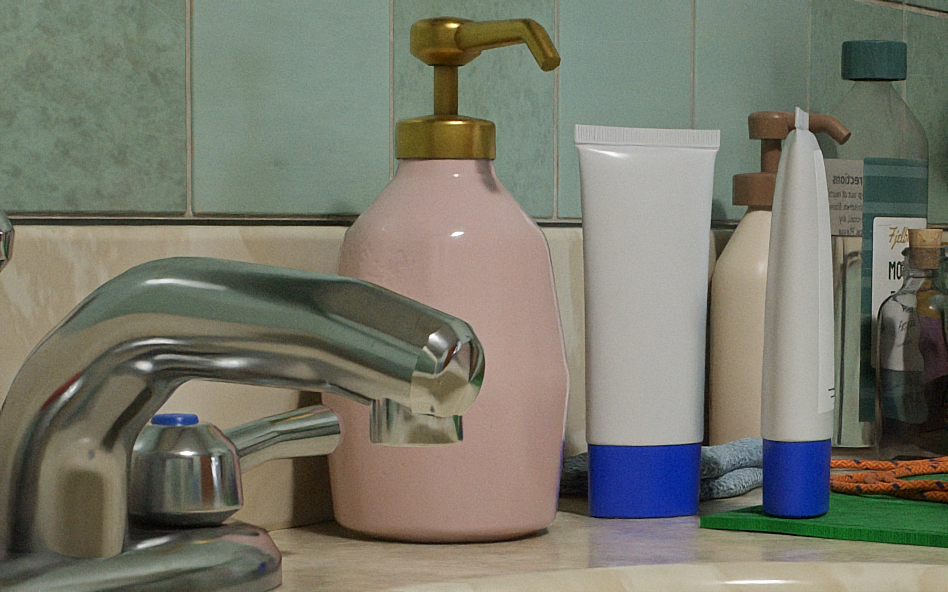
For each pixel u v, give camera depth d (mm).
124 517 640
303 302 582
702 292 872
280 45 829
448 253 781
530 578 724
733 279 1035
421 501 788
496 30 778
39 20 730
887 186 1122
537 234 804
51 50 735
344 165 865
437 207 787
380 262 786
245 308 588
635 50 1032
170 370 608
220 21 801
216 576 665
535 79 967
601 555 773
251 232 803
